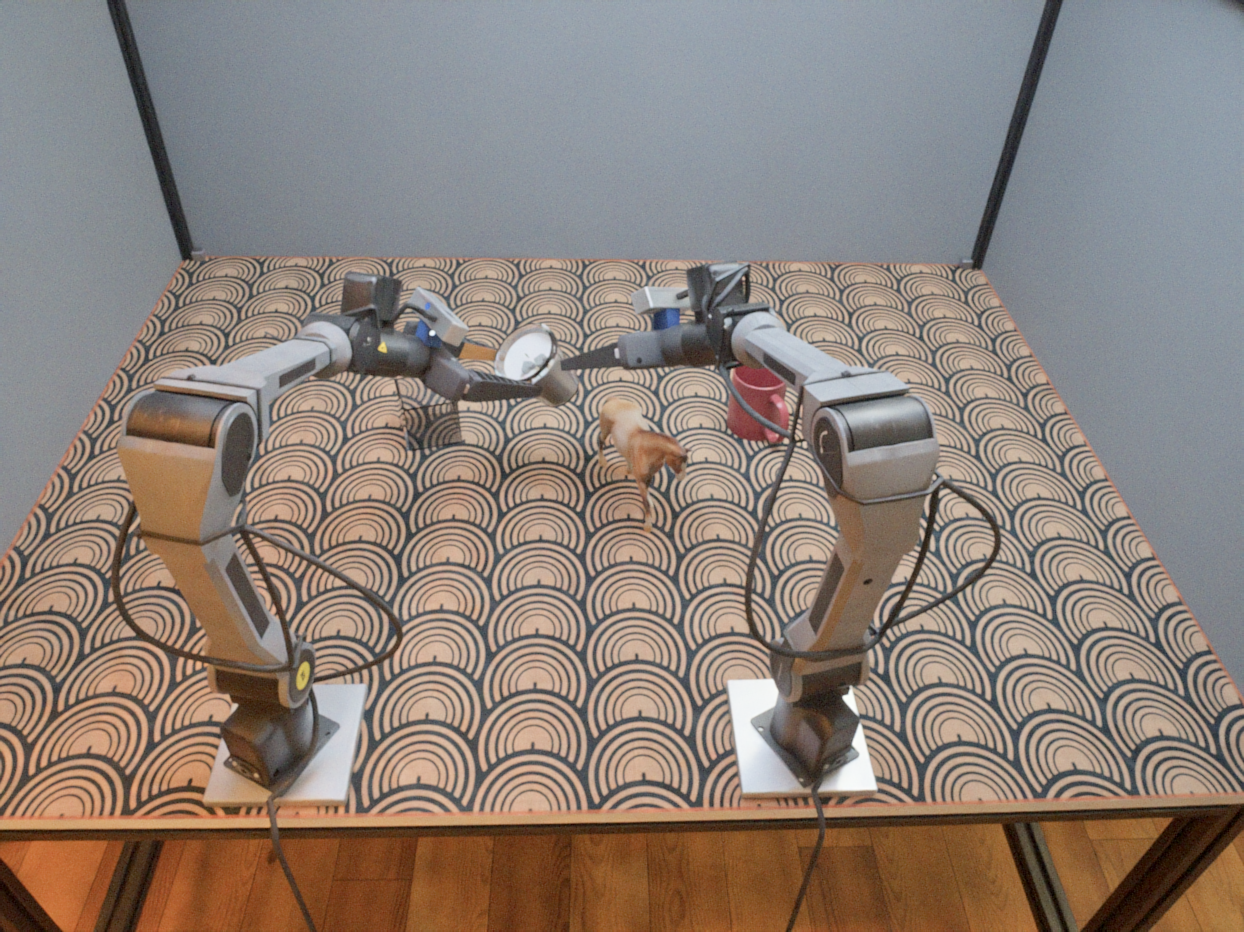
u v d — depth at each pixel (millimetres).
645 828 1017
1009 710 1083
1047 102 1572
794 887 1712
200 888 1668
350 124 1622
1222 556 1144
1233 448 1124
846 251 1823
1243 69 1100
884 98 1630
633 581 1210
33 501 1267
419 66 1563
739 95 1618
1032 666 1131
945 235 1809
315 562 784
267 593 1172
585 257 1809
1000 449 1433
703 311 1044
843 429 742
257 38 1522
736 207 1754
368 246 1774
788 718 982
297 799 957
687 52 1567
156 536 738
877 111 1645
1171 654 1151
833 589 834
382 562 1218
